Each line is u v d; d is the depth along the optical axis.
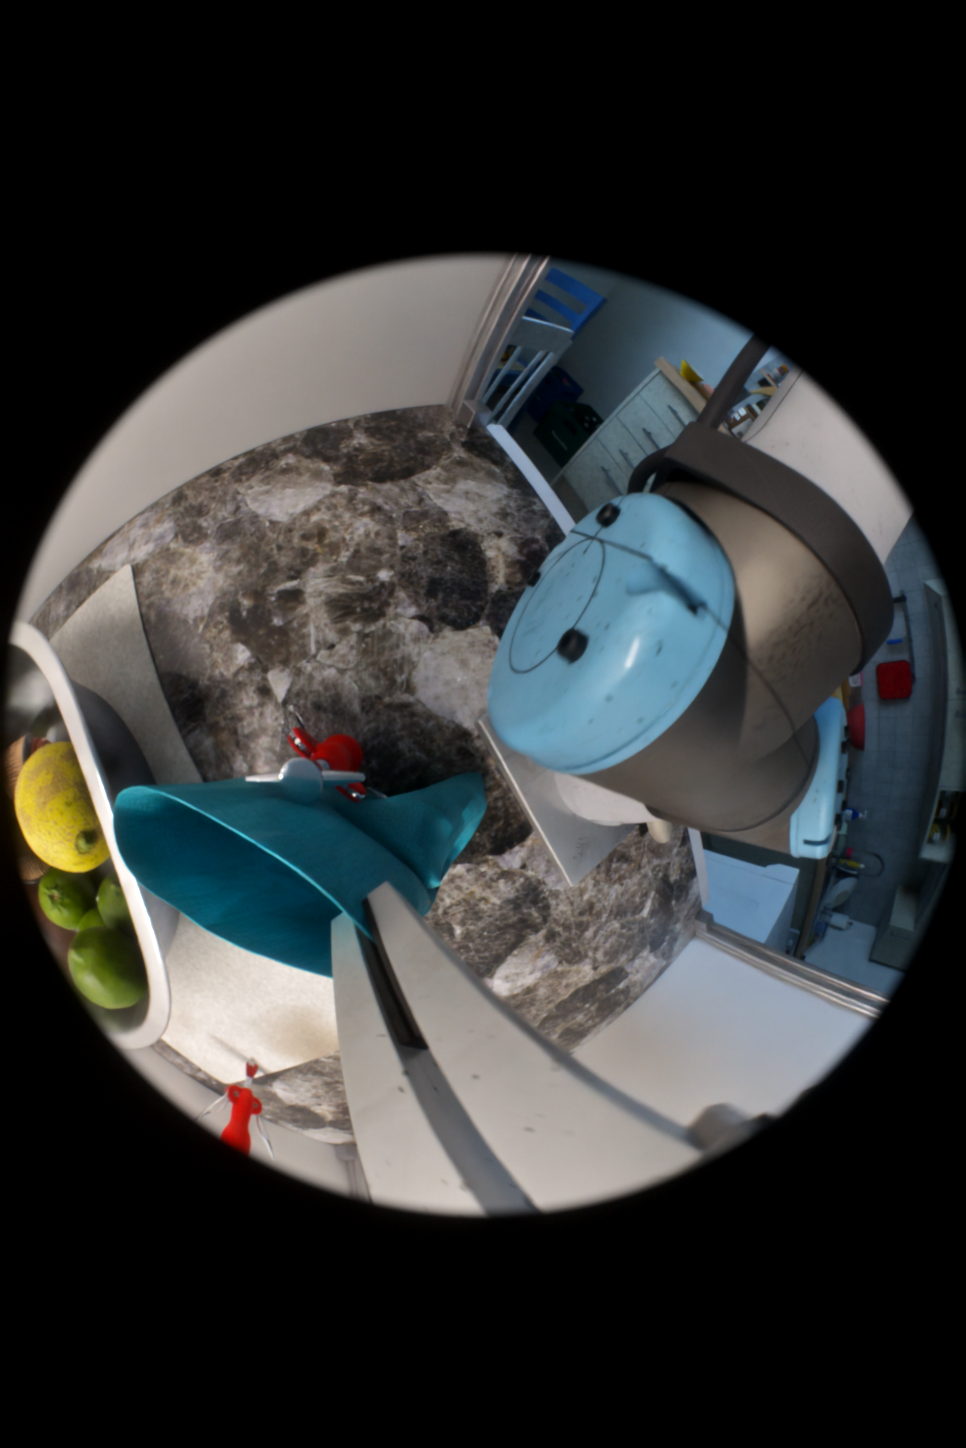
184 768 0.165
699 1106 0.134
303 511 0.194
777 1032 0.159
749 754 0.060
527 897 0.272
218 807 0.058
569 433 1.079
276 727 0.197
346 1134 0.176
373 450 0.211
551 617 0.077
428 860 0.140
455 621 0.245
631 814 0.208
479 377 0.189
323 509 0.200
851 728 0.733
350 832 0.093
